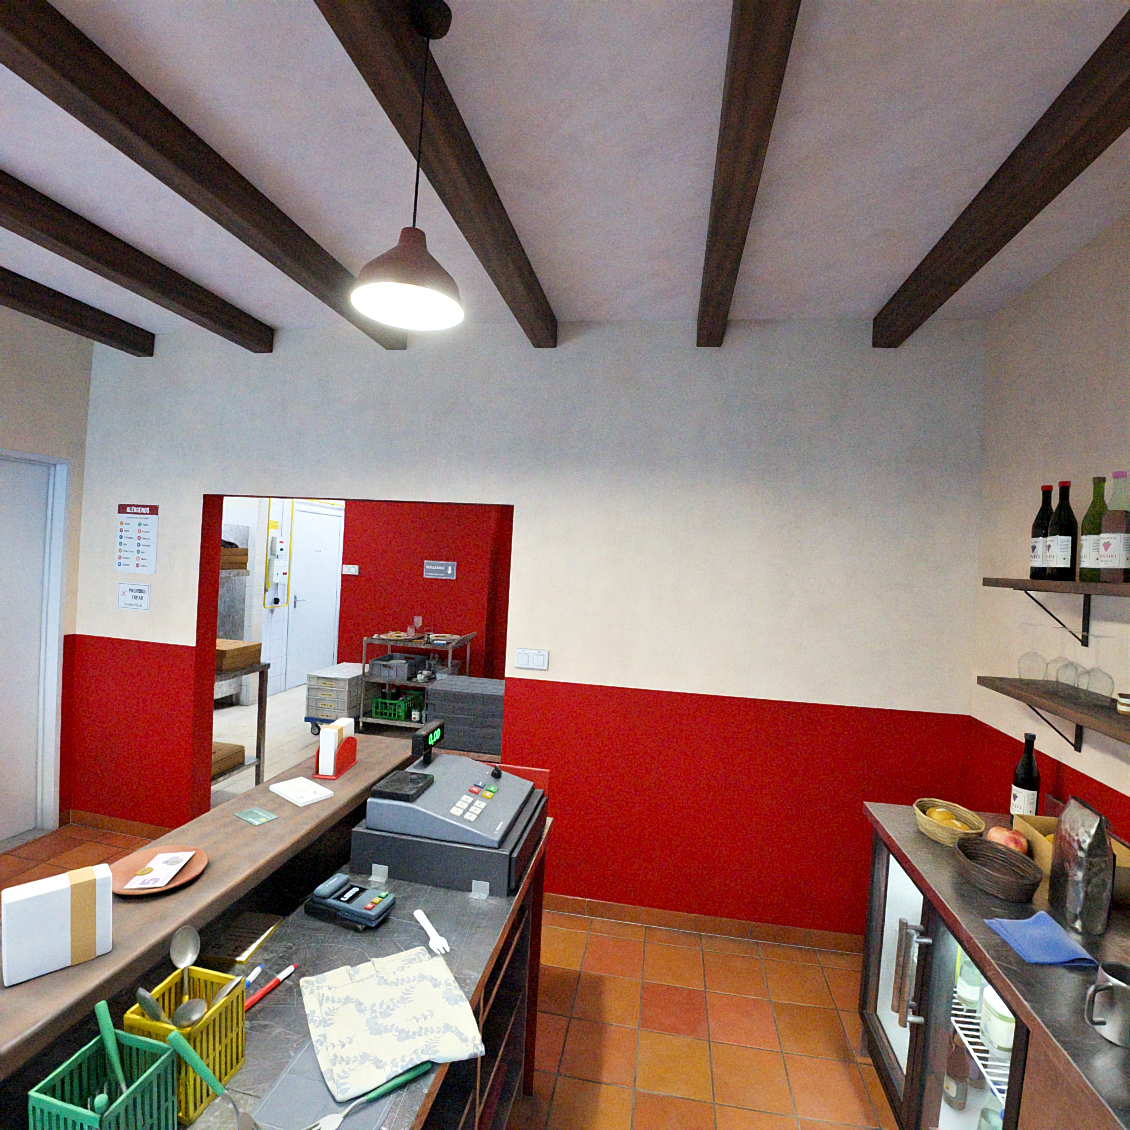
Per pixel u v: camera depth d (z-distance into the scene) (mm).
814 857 2507
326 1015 904
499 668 5641
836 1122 1668
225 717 5350
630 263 2152
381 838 1350
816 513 2527
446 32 1167
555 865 2701
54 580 3089
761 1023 2059
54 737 3078
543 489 2733
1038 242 1816
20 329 2795
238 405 3016
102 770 3139
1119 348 1645
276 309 2728
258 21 1174
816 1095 1760
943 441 2442
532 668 2731
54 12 1128
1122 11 1021
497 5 1127
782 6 964
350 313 2426
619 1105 1707
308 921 1166
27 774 3033
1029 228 1746
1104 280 1711
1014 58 1155
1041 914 1244
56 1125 600
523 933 1713
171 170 1492
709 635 2597
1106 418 1693
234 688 5691
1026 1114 1011
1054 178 1334
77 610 3179
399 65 1137
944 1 1048
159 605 3084
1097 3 1012
